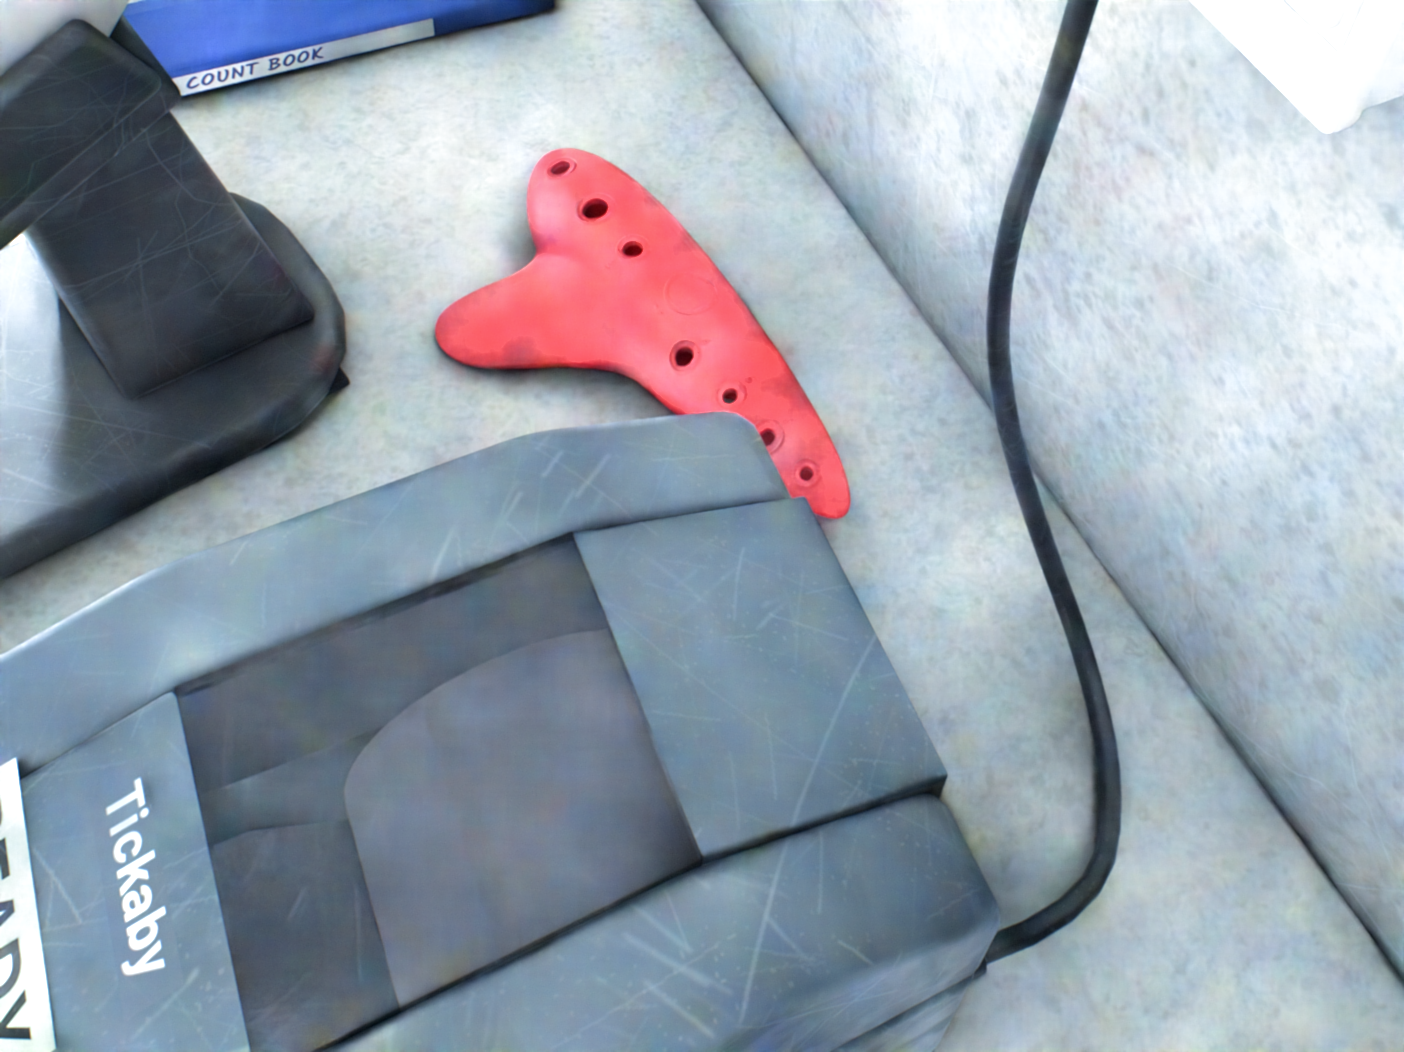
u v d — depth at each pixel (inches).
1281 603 14.95
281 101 20.21
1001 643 16.58
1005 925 14.54
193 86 19.81
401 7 21.02
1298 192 12.93
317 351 16.91
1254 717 15.98
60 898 9.61
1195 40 13.50
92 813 9.86
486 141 20.35
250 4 20.55
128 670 10.38
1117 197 15.28
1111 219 15.49
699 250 18.27
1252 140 13.24
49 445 15.57
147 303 15.28
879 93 19.09
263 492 16.30
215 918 9.35
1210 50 13.37
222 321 16.15
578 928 9.54
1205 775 15.93
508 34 21.85
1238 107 13.27
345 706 11.45
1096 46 14.81
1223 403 14.78
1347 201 12.46
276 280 16.33
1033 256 17.04
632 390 18.01
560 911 10.46
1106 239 15.67
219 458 16.04
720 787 10.28
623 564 11.28
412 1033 9.03
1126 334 15.89
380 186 19.50
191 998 9.12
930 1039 12.41
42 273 16.98
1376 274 12.42
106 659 10.46
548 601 11.81
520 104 20.93
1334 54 10.23
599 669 11.78
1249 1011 14.39
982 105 17.01
